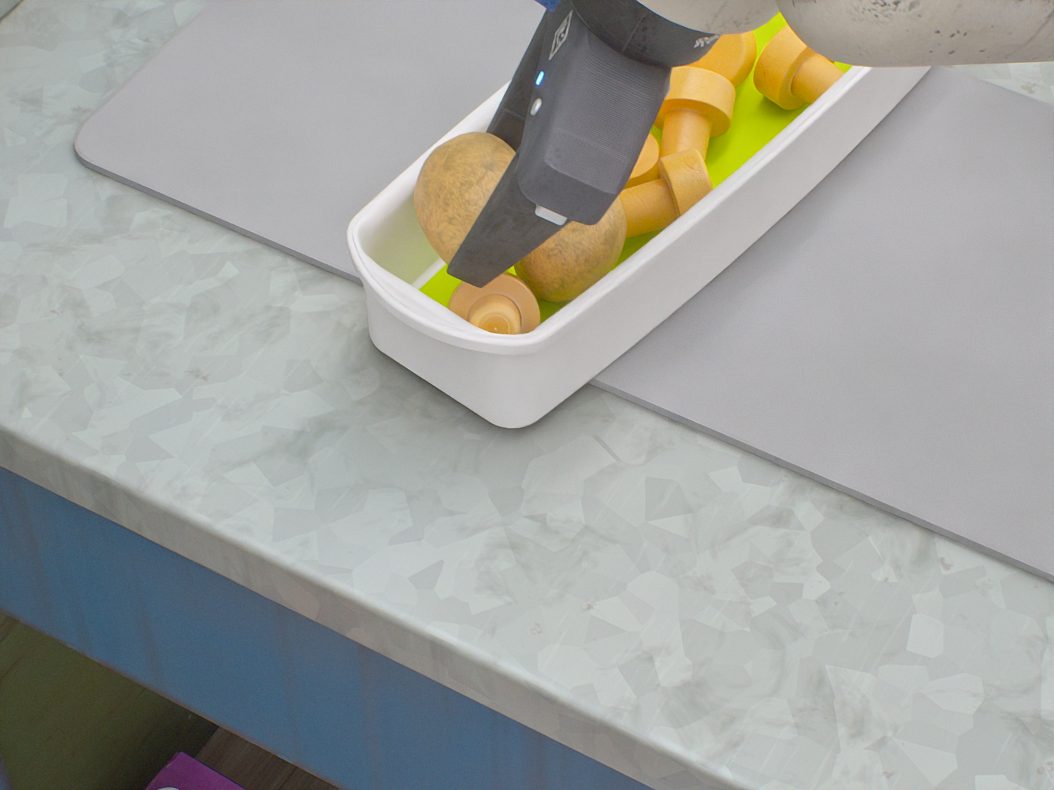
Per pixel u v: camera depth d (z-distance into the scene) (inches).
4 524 36.07
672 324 33.53
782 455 31.85
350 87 37.10
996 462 31.73
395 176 35.69
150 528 32.23
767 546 30.98
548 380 31.73
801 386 32.70
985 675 29.55
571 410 32.64
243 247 34.89
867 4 22.10
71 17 38.59
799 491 31.61
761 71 35.73
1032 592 30.43
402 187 32.49
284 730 35.79
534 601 30.40
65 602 36.87
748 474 31.82
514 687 29.81
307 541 31.10
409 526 31.26
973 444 31.95
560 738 30.09
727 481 31.74
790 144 33.09
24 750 50.77
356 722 34.25
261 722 36.04
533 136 28.07
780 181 34.04
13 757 50.45
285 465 32.00
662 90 28.03
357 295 34.19
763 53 35.64
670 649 29.86
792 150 33.80
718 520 31.28
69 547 35.38
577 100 27.67
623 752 29.46
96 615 36.58
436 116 36.62
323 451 32.16
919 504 31.24
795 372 32.88
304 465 32.00
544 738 31.50
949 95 36.85
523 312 32.23
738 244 34.02
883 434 32.09
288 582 31.14
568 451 32.13
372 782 35.38
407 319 30.93
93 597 36.17
